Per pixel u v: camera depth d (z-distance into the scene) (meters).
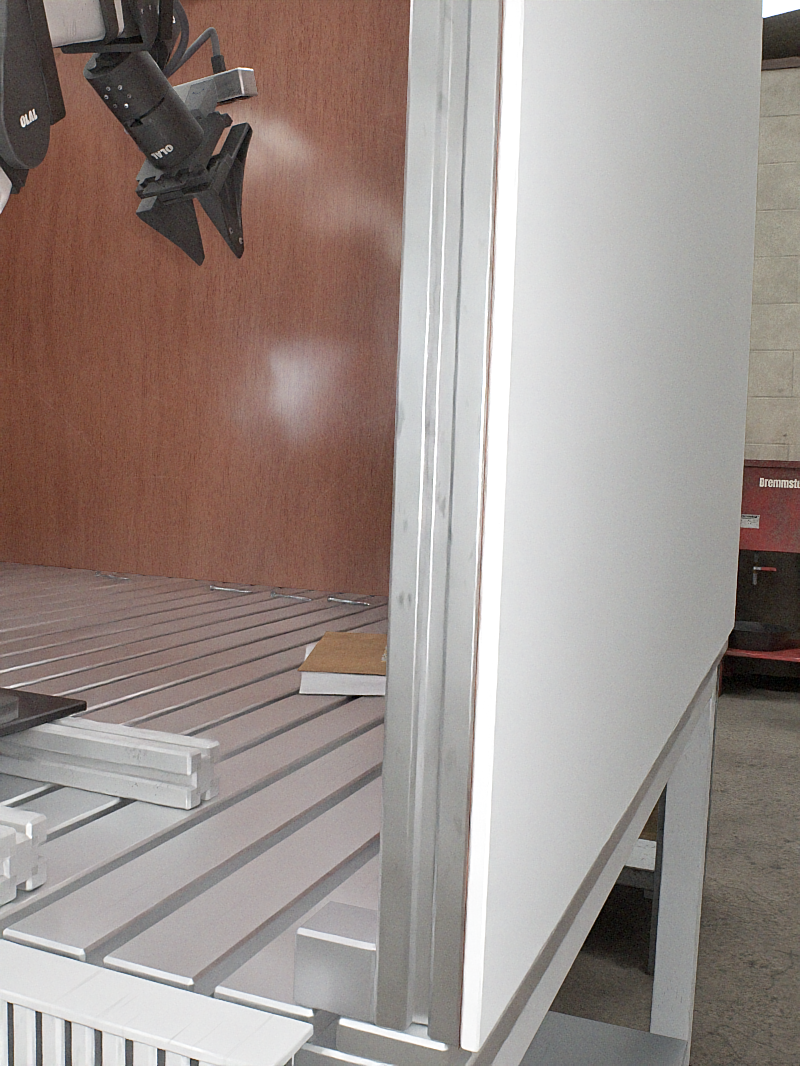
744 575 4.848
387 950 0.327
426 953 0.330
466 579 0.312
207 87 0.979
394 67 1.384
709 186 0.759
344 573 1.445
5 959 0.370
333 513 1.447
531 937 0.373
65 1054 0.344
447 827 0.318
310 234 1.441
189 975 0.360
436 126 0.309
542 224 0.330
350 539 1.439
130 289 1.557
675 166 0.594
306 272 1.446
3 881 0.406
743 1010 1.764
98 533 1.599
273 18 1.448
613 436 0.460
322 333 1.441
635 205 0.480
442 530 0.321
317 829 0.512
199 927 0.398
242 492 1.500
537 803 0.368
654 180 0.527
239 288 1.487
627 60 0.446
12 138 0.630
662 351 0.582
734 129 0.925
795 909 2.193
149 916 0.412
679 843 1.234
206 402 1.516
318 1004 0.339
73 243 1.593
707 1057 1.615
